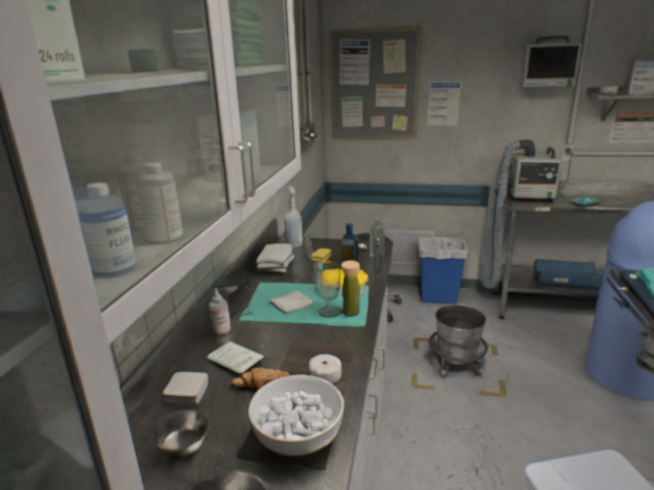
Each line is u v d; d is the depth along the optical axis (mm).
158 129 801
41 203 417
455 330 2684
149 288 784
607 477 1681
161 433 1182
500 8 3065
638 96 2895
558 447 2297
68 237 451
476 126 3363
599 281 3248
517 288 3307
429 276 3556
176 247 879
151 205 791
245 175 1096
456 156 3468
